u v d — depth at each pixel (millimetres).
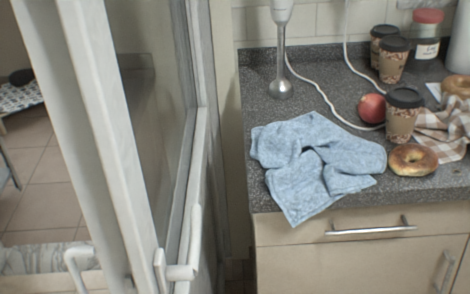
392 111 1044
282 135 1017
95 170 525
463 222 1087
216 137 1635
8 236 2156
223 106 1547
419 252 1142
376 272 1179
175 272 620
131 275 631
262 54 1426
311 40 1424
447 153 1053
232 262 1981
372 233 1094
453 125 1086
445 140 1082
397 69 1281
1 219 2248
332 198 955
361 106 1125
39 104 3109
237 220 1859
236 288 1875
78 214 2253
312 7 1364
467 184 970
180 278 621
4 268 2000
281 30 1179
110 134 454
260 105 1253
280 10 1131
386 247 1125
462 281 1217
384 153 1035
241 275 1925
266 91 1312
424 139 1099
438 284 1220
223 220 1874
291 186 980
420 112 1109
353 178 984
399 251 1136
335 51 1432
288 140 1018
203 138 1318
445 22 1411
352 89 1301
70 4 378
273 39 1418
